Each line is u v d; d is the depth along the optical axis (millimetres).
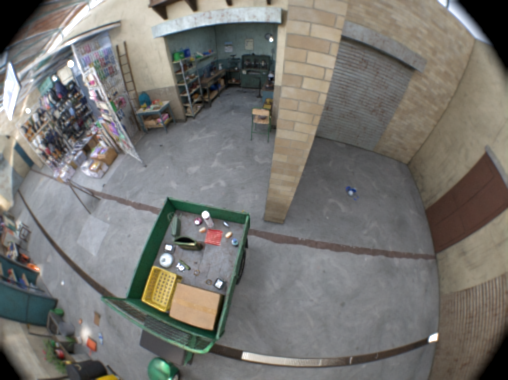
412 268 1923
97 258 2091
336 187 2865
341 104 2808
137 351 1385
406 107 2187
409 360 1022
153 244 1592
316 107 926
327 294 1903
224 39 4120
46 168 3838
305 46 612
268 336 1649
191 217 1938
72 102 2742
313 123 1036
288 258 2206
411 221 2421
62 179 3097
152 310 1193
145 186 2926
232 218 1813
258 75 4898
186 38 2836
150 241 1534
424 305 1504
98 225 2439
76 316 1429
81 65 1350
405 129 2605
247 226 1678
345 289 1915
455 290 1143
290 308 1839
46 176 3506
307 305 1846
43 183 3294
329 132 3492
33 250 1878
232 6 1542
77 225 2415
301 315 1779
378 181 2969
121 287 1887
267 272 2109
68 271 1853
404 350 1173
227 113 4309
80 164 3450
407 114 2298
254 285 2018
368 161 3299
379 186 2894
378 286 1870
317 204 2671
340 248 2249
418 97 1849
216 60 4818
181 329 1035
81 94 2979
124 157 3478
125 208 2654
